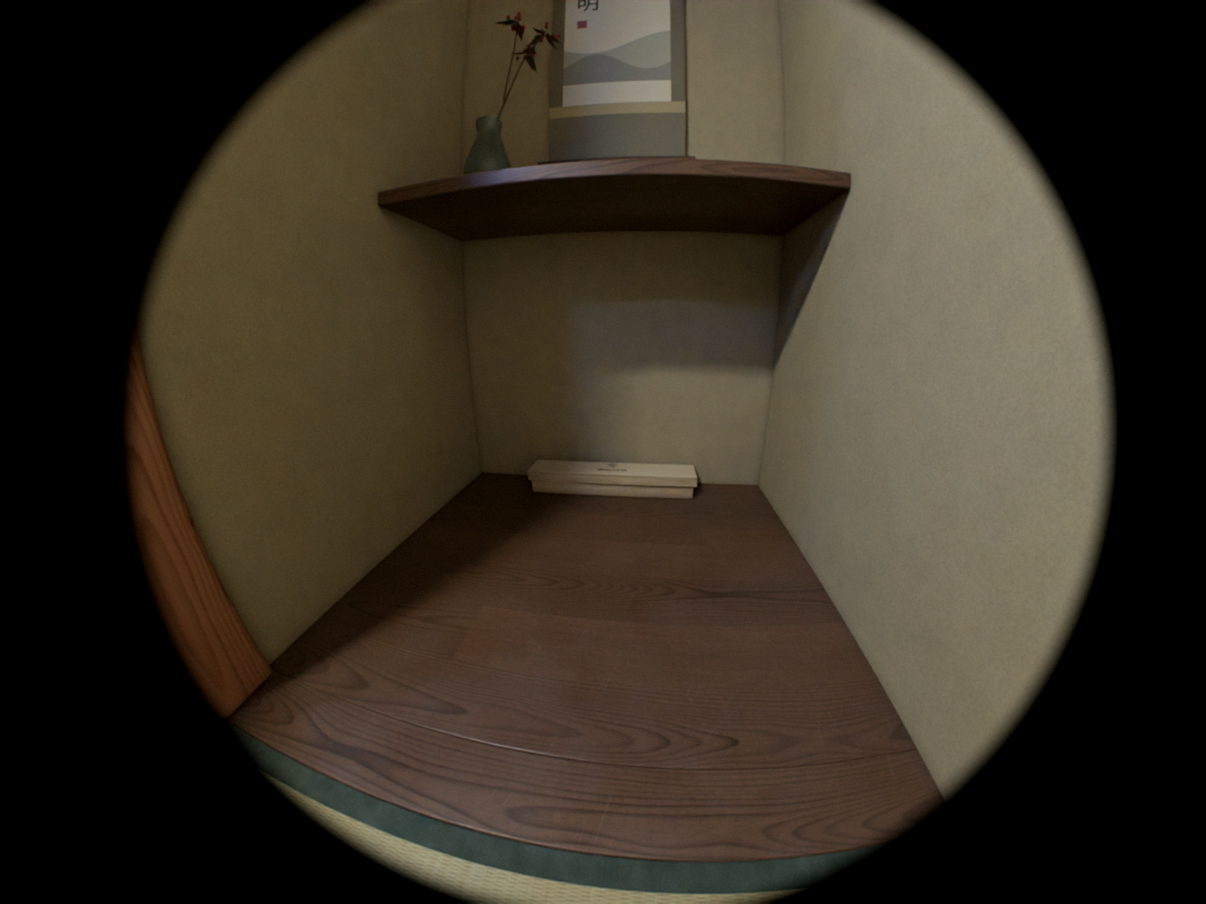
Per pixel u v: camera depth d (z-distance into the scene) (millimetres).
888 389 419
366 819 213
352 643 418
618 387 947
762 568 624
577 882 191
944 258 301
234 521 331
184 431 271
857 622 443
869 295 455
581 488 926
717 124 723
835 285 554
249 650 311
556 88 713
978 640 235
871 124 386
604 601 549
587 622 504
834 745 297
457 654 429
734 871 195
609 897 181
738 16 622
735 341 881
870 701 341
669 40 652
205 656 254
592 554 676
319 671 361
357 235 512
